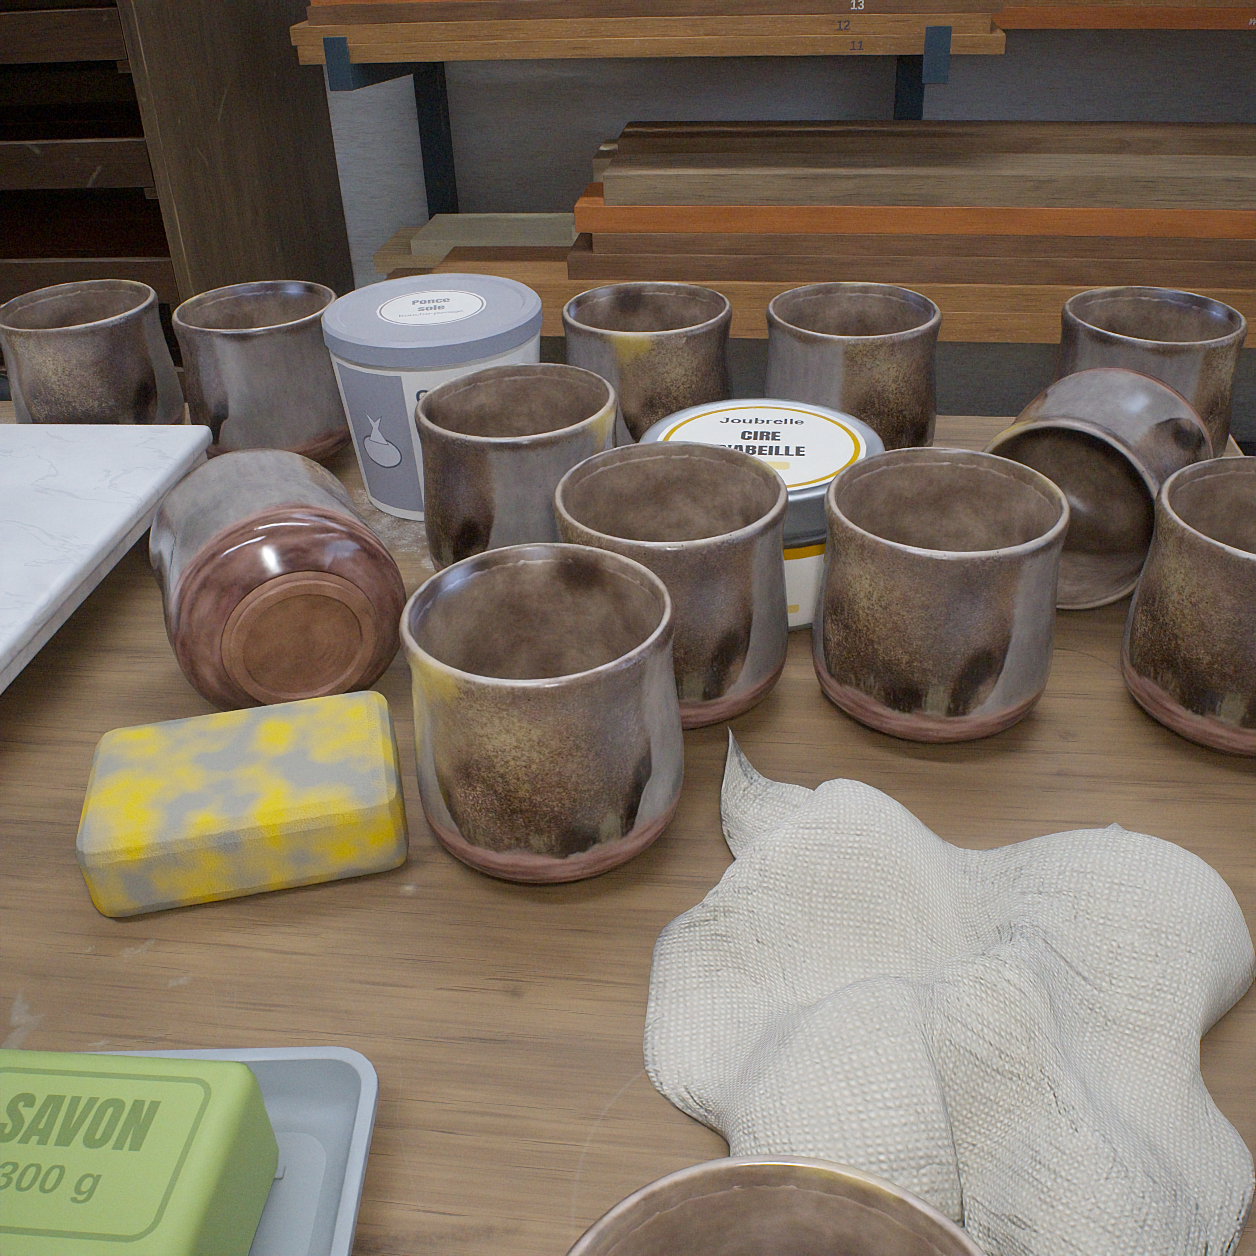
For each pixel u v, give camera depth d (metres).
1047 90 1.862
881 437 0.597
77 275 1.584
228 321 0.674
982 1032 0.310
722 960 0.364
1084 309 0.619
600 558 0.412
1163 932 0.337
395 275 1.843
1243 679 0.414
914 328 0.580
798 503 0.494
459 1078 0.344
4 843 0.431
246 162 1.710
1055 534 0.413
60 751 0.474
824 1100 0.298
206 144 1.592
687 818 0.432
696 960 0.366
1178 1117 0.313
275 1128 0.328
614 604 0.416
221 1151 0.280
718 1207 0.225
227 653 0.442
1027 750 0.456
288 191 1.855
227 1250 0.280
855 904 0.373
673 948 0.370
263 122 1.757
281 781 0.399
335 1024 0.361
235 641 0.437
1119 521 0.571
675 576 0.419
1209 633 0.415
